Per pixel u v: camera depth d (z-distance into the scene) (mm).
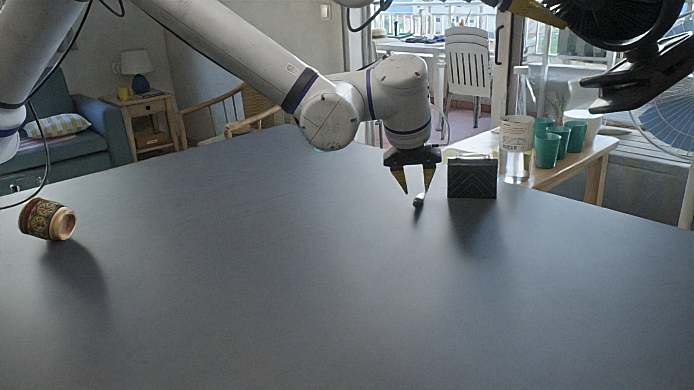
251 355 782
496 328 808
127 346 818
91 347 821
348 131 863
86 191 1478
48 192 1488
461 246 1056
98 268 1057
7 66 1066
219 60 884
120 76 4310
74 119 3475
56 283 1011
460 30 3938
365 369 739
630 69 683
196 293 949
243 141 1862
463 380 709
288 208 1284
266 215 1253
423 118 1022
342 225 1178
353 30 772
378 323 836
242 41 860
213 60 955
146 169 1631
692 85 1458
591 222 1121
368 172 1490
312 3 2951
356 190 1368
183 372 755
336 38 2887
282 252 1076
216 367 761
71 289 987
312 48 3067
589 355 740
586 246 1027
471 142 1886
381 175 1462
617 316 818
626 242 1033
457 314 846
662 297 857
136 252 1113
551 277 932
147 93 4110
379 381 716
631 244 1024
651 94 657
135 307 919
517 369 722
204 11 852
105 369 771
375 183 1407
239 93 3840
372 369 739
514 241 1063
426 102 1006
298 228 1177
